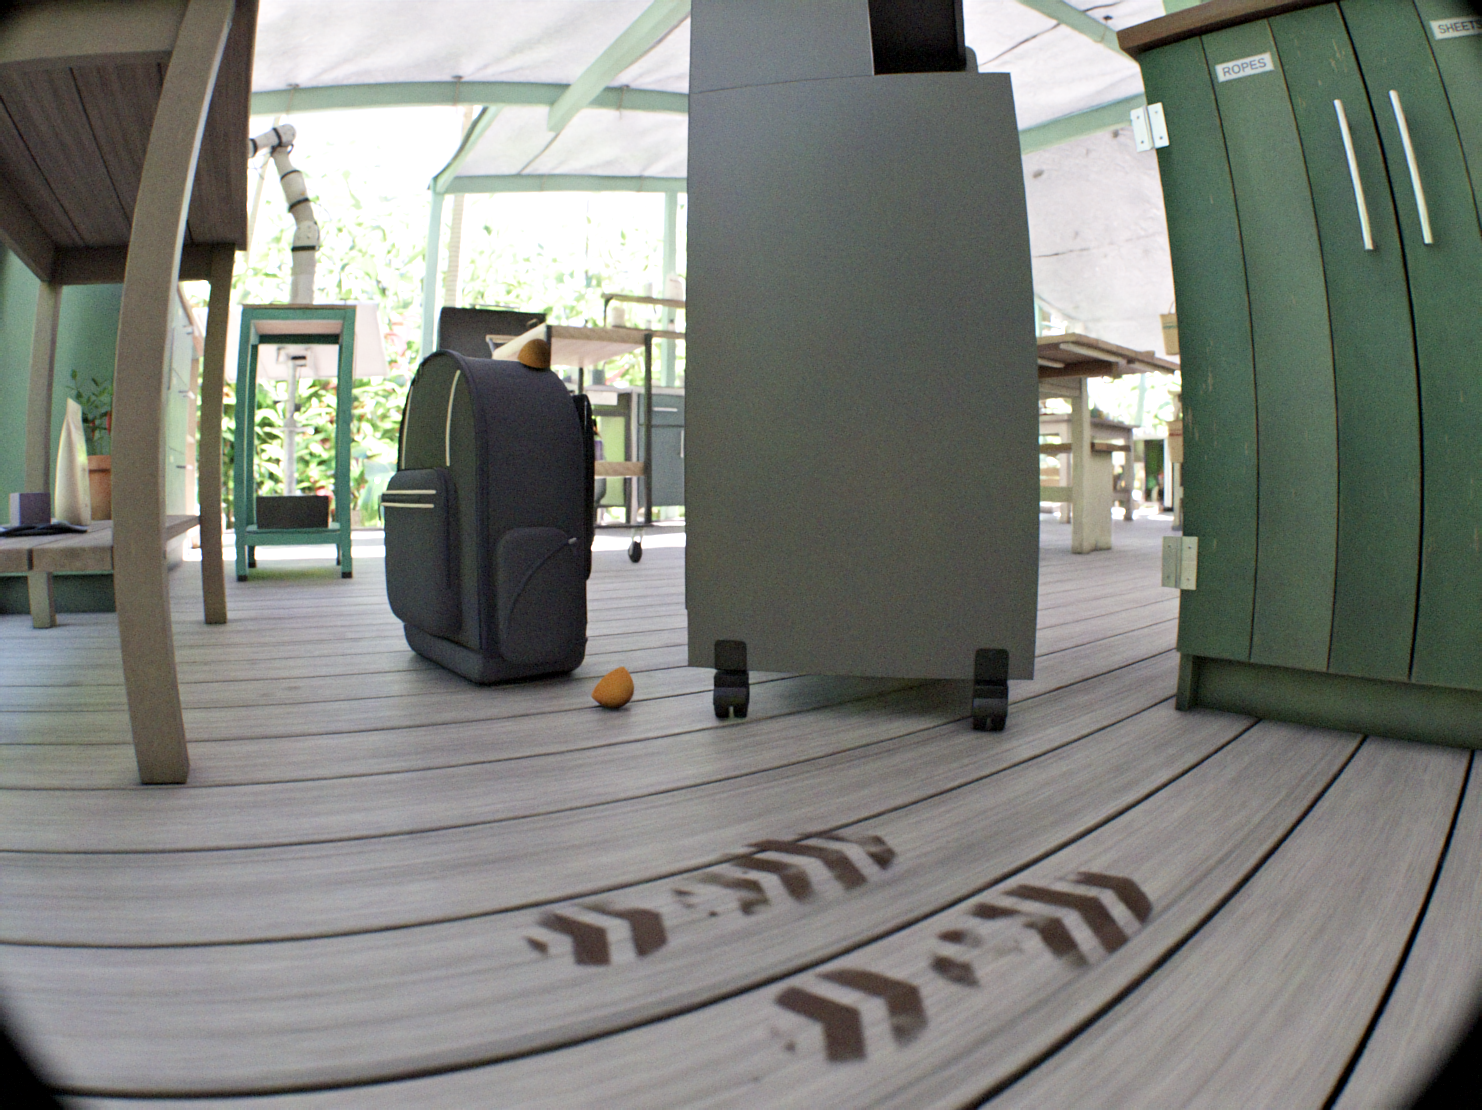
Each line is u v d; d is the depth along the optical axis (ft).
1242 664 2.630
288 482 13.556
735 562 3.028
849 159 2.848
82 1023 0.756
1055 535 14.047
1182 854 1.595
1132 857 1.628
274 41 8.201
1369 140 1.870
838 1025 1.117
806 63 2.872
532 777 2.311
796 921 1.488
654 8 9.367
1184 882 1.457
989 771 2.333
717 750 2.626
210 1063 0.800
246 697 2.903
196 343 8.759
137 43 1.661
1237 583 2.518
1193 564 2.675
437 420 3.467
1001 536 2.763
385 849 1.712
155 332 1.823
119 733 2.202
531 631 3.345
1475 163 1.520
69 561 1.695
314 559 9.219
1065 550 10.668
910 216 2.799
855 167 2.844
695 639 3.081
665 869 1.731
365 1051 0.946
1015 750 2.512
